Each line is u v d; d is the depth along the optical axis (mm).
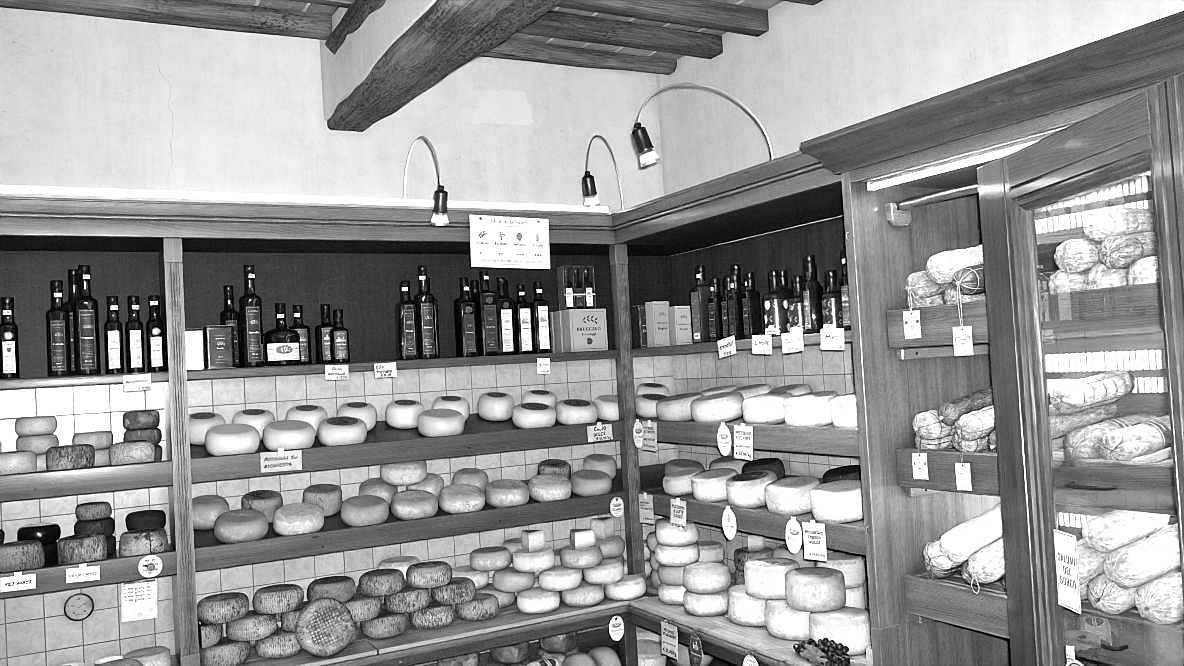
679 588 3269
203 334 2914
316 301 3344
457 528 3216
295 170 3349
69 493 2663
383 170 3506
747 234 3503
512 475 3667
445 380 3559
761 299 3529
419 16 2551
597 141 3961
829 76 3199
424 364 3194
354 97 3118
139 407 3048
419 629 3149
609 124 3994
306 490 3193
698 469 3735
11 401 2876
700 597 3101
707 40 3676
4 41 2935
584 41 3493
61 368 2703
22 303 2906
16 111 2940
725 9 3370
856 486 2727
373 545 3073
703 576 3097
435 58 2709
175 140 3162
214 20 3105
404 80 2899
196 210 2826
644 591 3417
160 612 3041
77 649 2920
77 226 2677
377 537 3081
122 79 3094
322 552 2993
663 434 3362
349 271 3407
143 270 3078
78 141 3020
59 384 2668
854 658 2591
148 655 2793
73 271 2837
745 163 3608
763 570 2881
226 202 2853
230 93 3257
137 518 2915
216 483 3147
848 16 3112
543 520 3373
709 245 3774
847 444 2565
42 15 2991
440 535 3185
